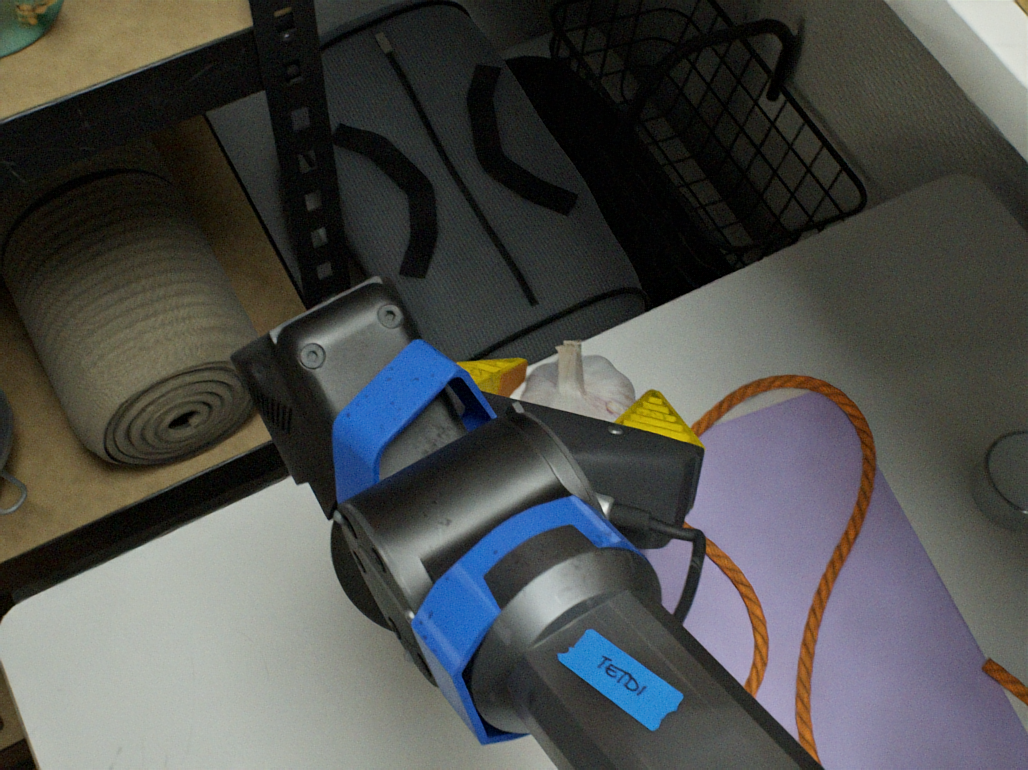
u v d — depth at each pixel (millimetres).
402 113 1134
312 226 851
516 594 318
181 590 701
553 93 1307
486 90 1141
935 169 1052
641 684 303
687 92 1378
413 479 354
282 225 1538
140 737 663
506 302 1040
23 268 995
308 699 675
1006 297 804
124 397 933
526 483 348
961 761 667
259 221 1163
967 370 779
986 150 986
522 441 356
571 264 1053
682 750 288
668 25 1355
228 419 1020
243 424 1067
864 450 743
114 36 694
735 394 758
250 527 719
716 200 1259
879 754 668
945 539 727
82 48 689
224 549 713
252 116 1367
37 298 980
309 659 685
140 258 971
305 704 674
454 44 1166
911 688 685
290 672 682
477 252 1066
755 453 747
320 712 672
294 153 785
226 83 717
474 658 322
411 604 335
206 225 1159
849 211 1101
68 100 671
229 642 688
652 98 1457
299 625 694
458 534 341
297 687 678
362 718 671
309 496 729
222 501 1195
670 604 703
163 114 712
